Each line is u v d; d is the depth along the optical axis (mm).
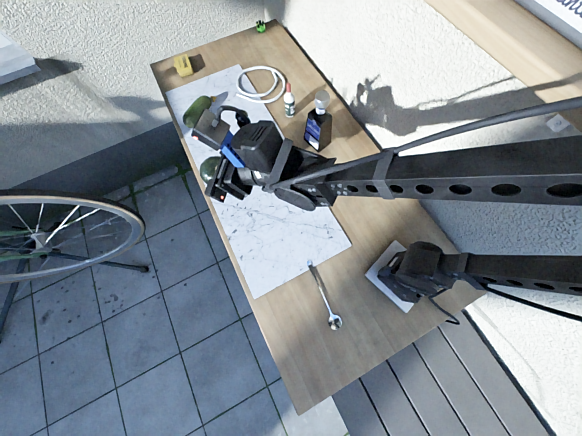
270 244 575
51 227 1356
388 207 606
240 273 555
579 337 409
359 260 560
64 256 1203
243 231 588
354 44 589
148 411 1095
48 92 880
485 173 144
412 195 201
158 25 867
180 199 1479
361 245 572
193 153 673
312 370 483
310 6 683
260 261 560
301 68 788
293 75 778
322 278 547
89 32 790
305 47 827
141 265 1338
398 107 553
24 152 1026
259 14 1006
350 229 587
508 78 329
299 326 512
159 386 1130
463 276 300
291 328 511
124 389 1128
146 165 1453
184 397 1112
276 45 831
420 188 204
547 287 230
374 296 531
